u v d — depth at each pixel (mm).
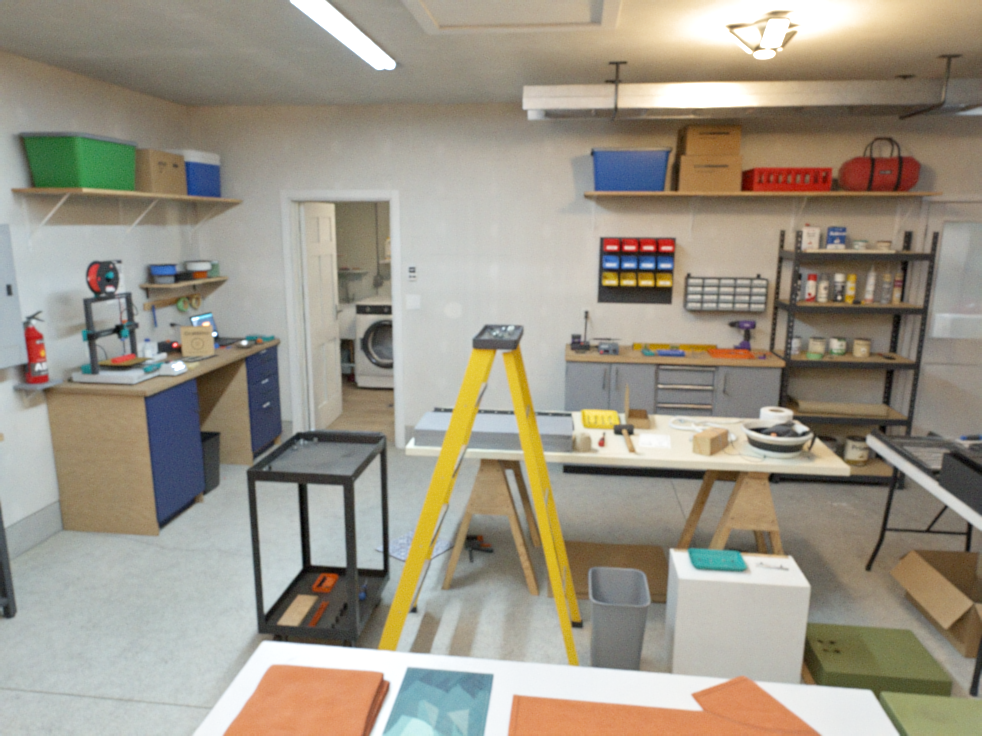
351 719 1407
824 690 1562
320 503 4577
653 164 4662
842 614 3313
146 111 4826
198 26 3127
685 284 5096
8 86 3654
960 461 2929
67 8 2875
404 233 5338
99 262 3965
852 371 5147
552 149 5077
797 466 3095
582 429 3617
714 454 3237
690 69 3925
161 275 4816
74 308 4190
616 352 4875
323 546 3971
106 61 3828
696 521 3839
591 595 2748
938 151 4772
